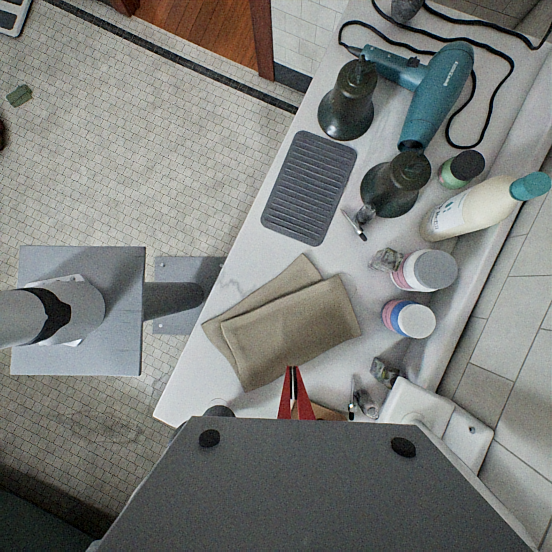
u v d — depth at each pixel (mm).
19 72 1539
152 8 1522
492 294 406
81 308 583
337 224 540
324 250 539
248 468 61
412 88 511
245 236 549
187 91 1483
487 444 308
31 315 477
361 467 62
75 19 1539
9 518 1138
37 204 1492
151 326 1421
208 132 1464
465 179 491
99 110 1504
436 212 478
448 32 550
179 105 1481
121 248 647
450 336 421
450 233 447
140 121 1488
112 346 635
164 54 1501
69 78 1523
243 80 1470
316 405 506
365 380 521
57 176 1496
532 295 344
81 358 637
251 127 1452
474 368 376
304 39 1147
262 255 545
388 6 560
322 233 538
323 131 550
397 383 375
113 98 1504
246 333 529
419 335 433
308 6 1016
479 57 544
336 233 540
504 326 361
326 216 540
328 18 1023
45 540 1120
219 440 71
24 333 471
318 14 1026
